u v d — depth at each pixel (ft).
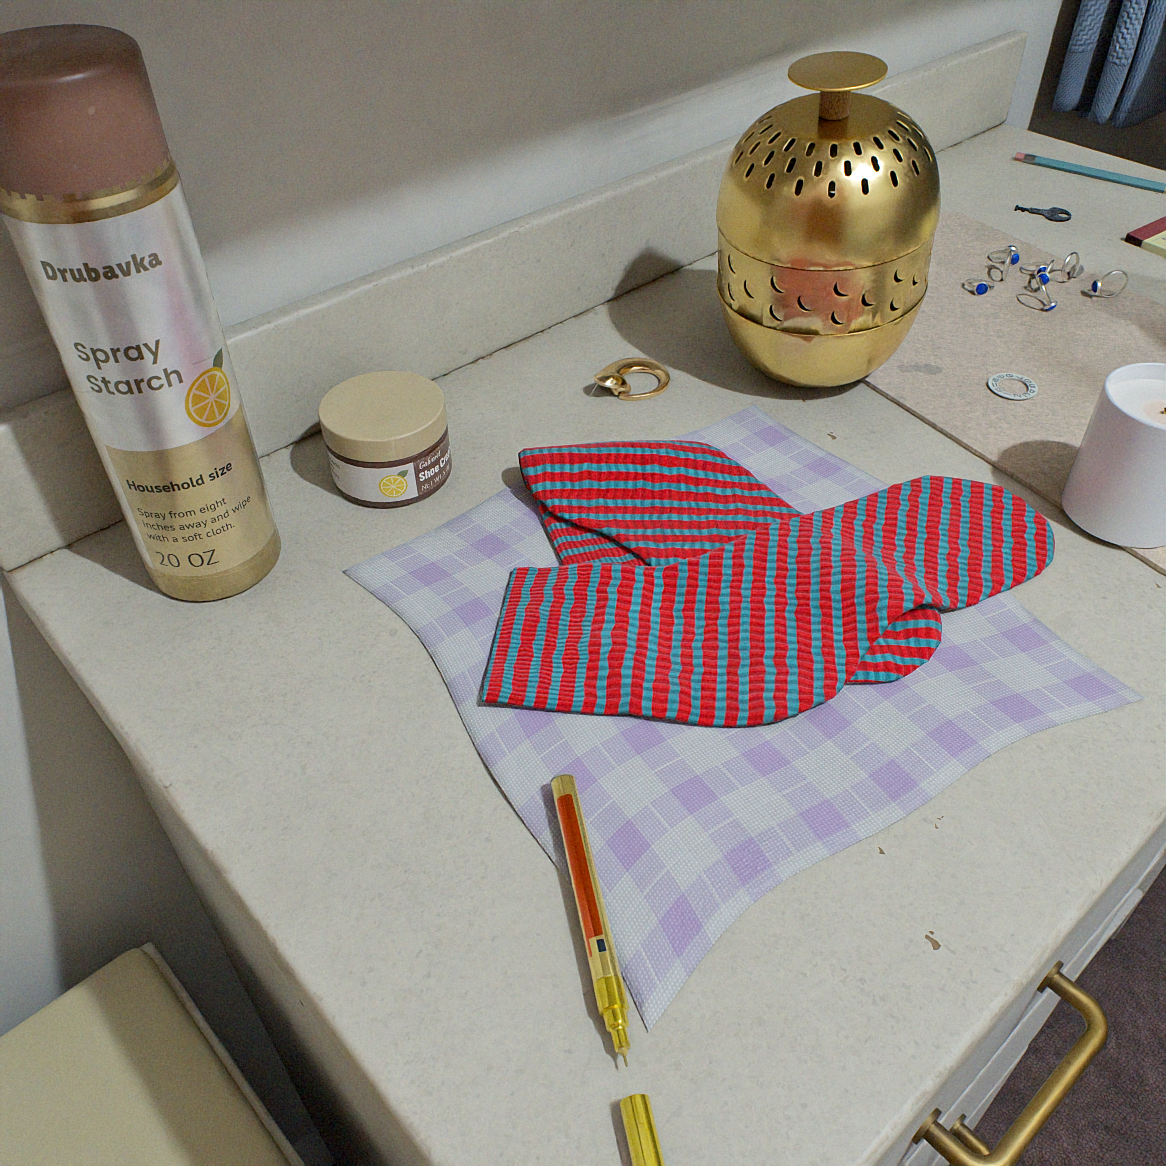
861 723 1.429
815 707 1.451
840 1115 1.061
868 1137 1.046
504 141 1.952
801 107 1.782
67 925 2.233
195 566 1.561
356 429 1.702
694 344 2.169
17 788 1.961
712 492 1.753
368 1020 1.138
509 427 1.958
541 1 1.851
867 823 1.311
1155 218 2.582
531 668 1.488
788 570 1.607
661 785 1.358
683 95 2.201
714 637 1.527
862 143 1.679
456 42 1.780
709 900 1.236
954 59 2.731
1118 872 1.271
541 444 1.917
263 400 1.829
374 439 1.681
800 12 2.311
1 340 1.530
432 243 1.961
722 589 1.585
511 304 2.109
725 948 1.194
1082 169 2.767
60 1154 1.869
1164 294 2.301
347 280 1.877
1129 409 1.612
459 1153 1.039
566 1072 1.095
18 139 1.134
